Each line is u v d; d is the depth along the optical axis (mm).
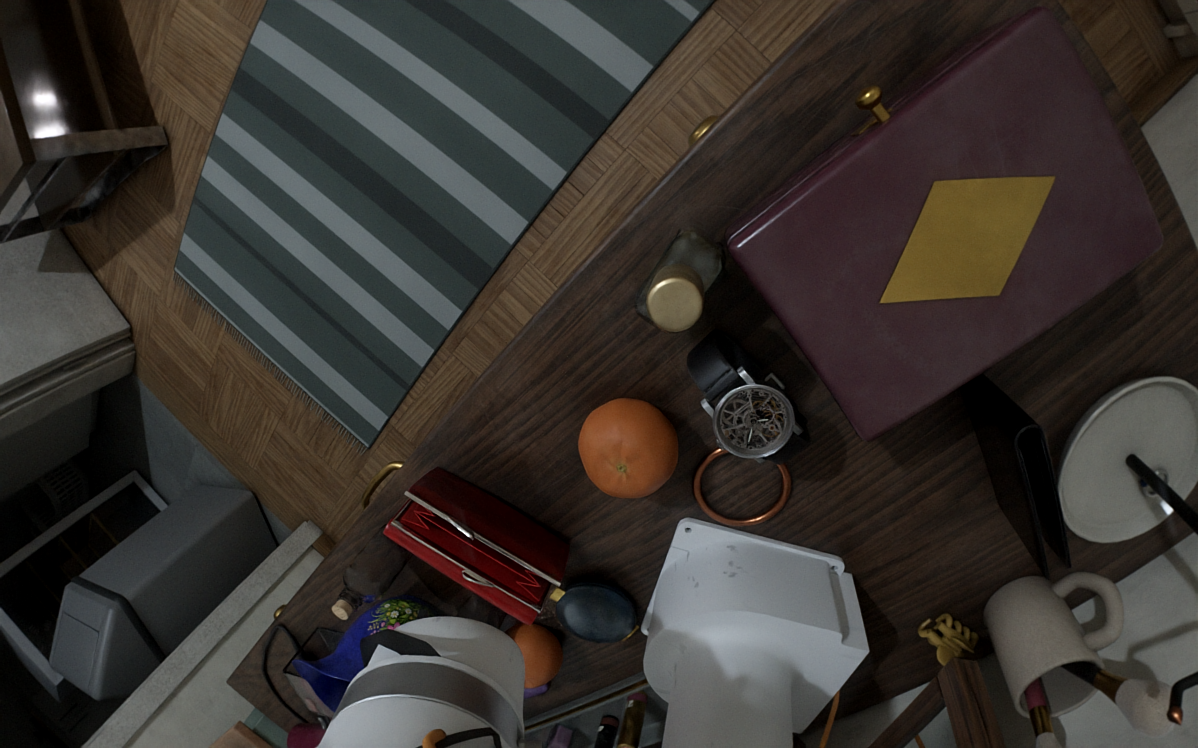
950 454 283
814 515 336
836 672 302
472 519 356
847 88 213
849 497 321
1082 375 227
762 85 228
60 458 1799
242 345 1450
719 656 302
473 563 359
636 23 774
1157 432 214
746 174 254
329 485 1611
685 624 321
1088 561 272
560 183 965
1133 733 205
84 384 1491
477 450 402
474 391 378
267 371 1466
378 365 1316
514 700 201
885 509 316
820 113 225
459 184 1026
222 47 1011
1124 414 220
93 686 1159
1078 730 243
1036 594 277
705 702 277
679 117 841
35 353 1282
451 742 148
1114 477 238
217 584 1595
